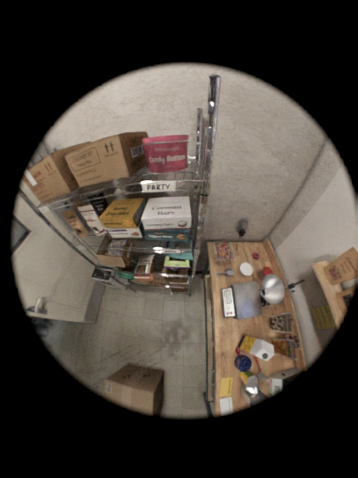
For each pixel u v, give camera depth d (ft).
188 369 2.895
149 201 1.702
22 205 1.191
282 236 2.533
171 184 0.868
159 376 2.358
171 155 0.834
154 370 2.719
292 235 2.153
